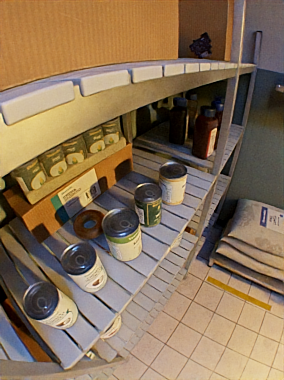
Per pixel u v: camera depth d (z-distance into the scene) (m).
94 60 0.203
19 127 0.087
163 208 0.580
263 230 1.027
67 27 0.154
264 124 1.056
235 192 1.495
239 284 1.304
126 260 0.433
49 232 0.495
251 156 1.238
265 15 0.670
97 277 0.347
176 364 0.887
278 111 0.951
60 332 0.296
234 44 0.407
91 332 0.302
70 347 0.273
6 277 0.385
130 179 0.701
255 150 1.194
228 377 0.765
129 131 0.883
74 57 0.180
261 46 0.796
